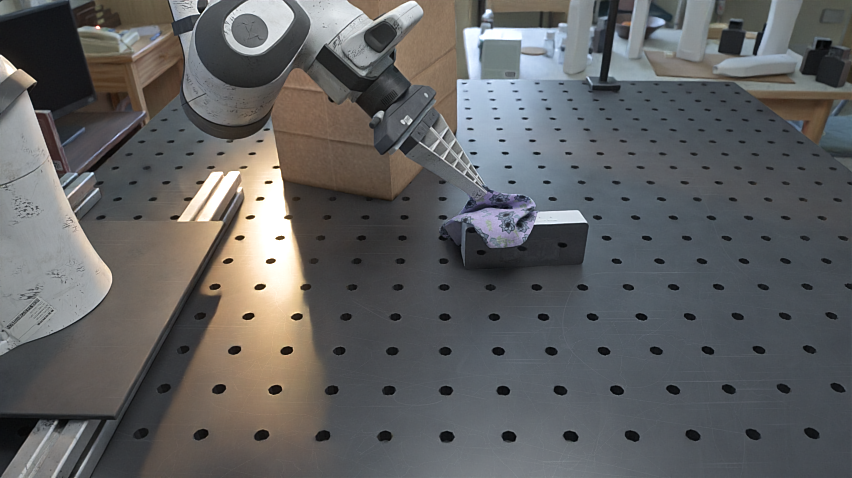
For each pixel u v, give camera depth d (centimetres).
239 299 65.3
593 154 97.1
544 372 55.9
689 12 195.7
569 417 51.4
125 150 99.2
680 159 95.6
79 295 55.1
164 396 53.4
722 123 108.8
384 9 71.8
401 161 84.2
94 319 55.2
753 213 81.0
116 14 249.1
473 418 51.4
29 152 49.2
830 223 78.7
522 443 49.1
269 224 78.7
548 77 186.8
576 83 128.0
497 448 48.7
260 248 73.9
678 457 47.8
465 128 106.5
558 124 108.1
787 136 103.8
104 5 255.0
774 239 75.4
